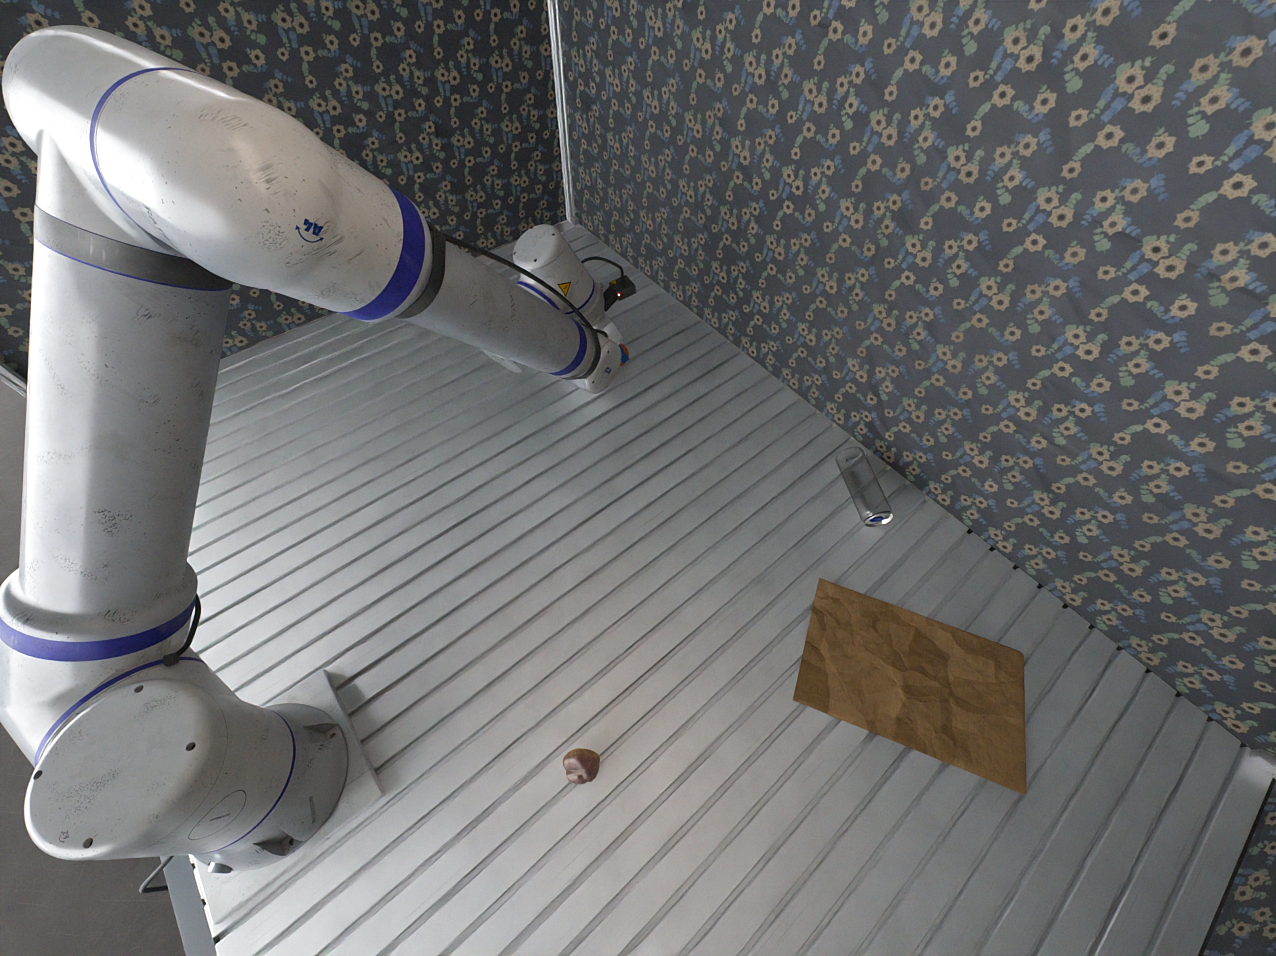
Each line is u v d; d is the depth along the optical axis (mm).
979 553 1013
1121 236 639
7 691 552
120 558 534
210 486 1033
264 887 686
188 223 359
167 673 596
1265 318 581
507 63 1210
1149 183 597
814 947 681
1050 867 738
